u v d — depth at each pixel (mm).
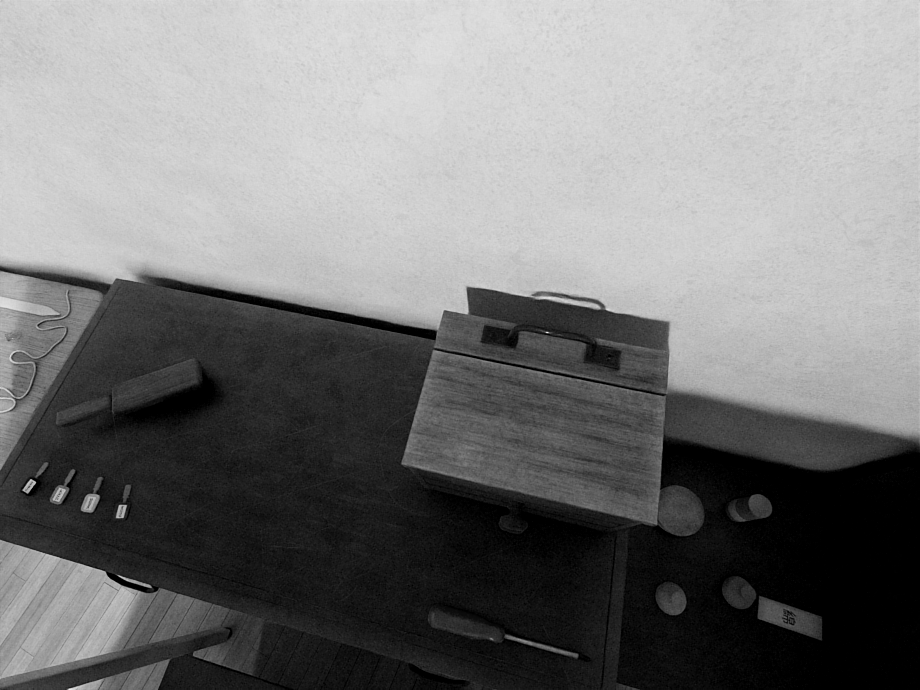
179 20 398
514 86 380
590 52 342
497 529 670
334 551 670
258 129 491
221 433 749
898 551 785
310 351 799
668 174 421
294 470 719
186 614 1417
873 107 330
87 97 508
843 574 895
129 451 746
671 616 916
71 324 966
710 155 394
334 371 781
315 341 806
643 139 395
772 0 288
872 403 699
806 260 474
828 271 481
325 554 669
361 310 832
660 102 363
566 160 434
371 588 648
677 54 329
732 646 891
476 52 362
